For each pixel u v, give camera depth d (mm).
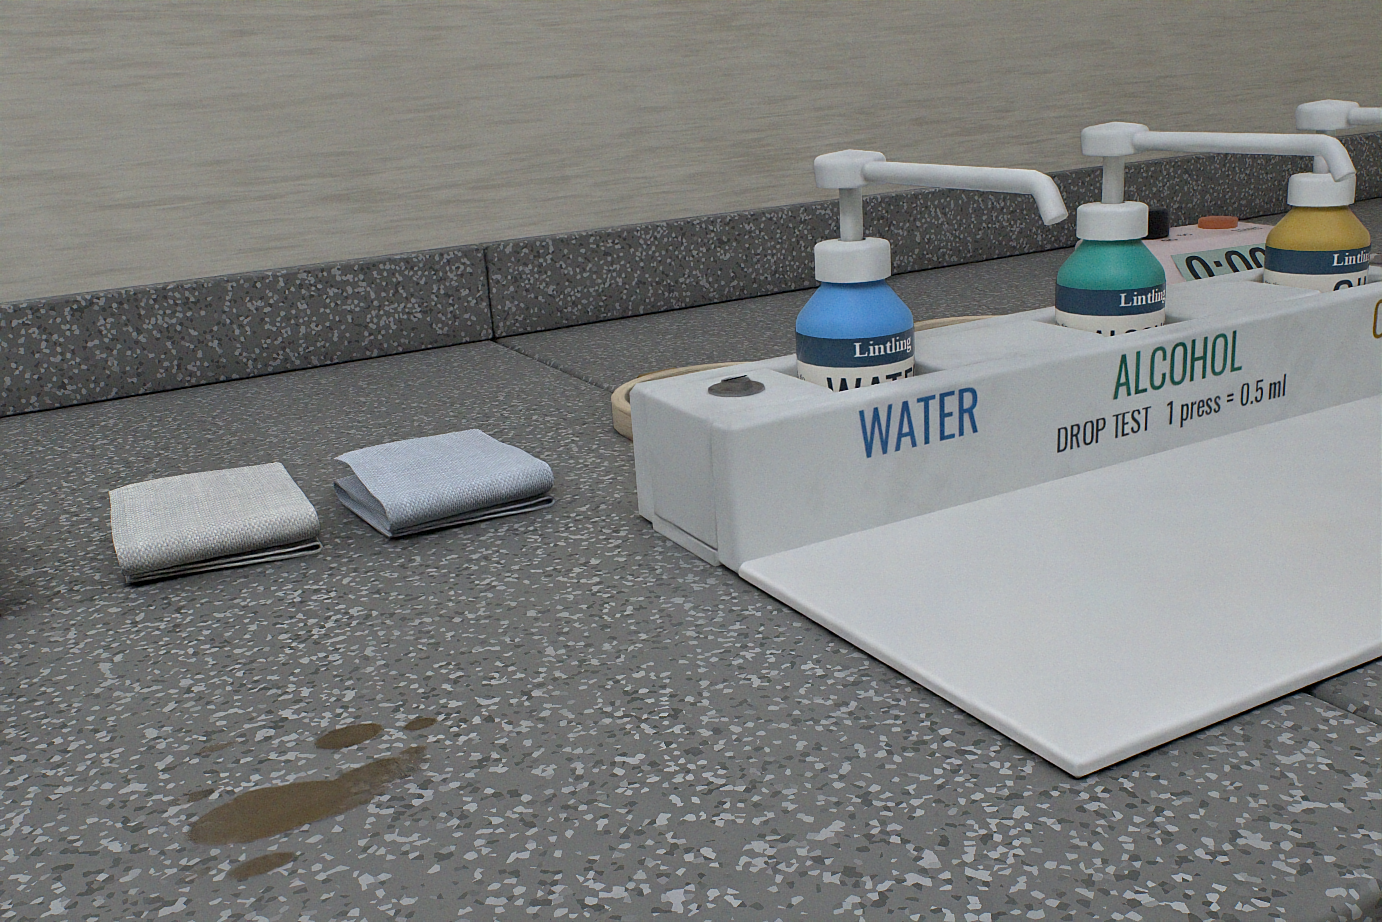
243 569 461
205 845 293
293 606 425
